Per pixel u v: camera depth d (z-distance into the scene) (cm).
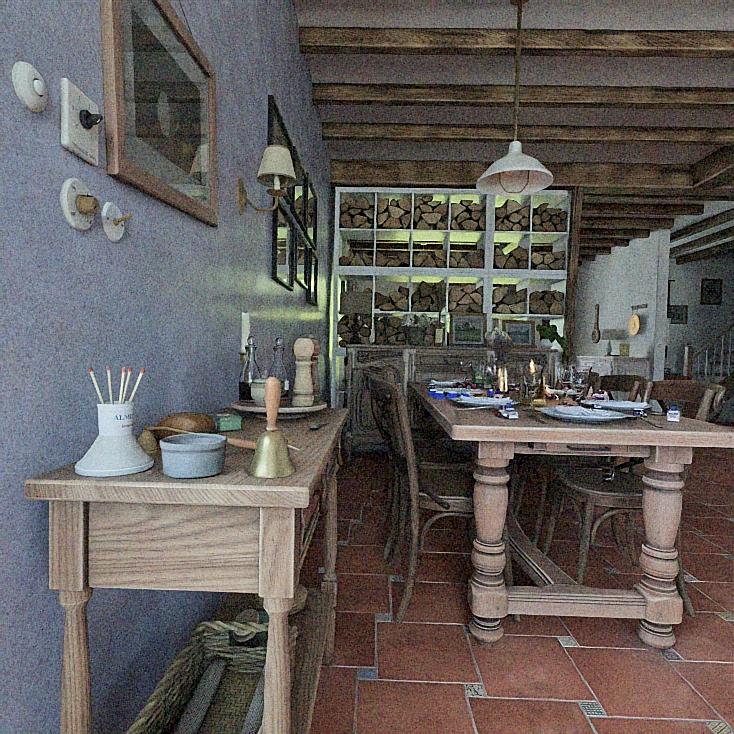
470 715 131.1
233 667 108.9
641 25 263.5
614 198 516.1
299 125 279.1
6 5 61.0
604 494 186.1
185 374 121.0
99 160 81.9
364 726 126.2
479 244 489.8
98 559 67.0
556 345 482.6
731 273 861.0
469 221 464.5
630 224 620.5
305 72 295.9
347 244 766.7
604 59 294.3
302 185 290.6
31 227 66.3
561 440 141.5
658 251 652.8
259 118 187.8
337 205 465.1
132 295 94.0
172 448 65.0
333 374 471.3
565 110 356.2
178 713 94.4
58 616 74.0
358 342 447.4
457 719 129.4
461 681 144.5
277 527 65.1
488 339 437.5
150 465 70.6
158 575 66.9
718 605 192.9
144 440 80.9
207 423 94.1
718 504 328.5
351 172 453.0
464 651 159.1
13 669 64.9
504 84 324.0
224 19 144.0
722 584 211.1
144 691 103.0
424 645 161.9
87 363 79.9
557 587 165.4
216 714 96.1
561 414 154.7
